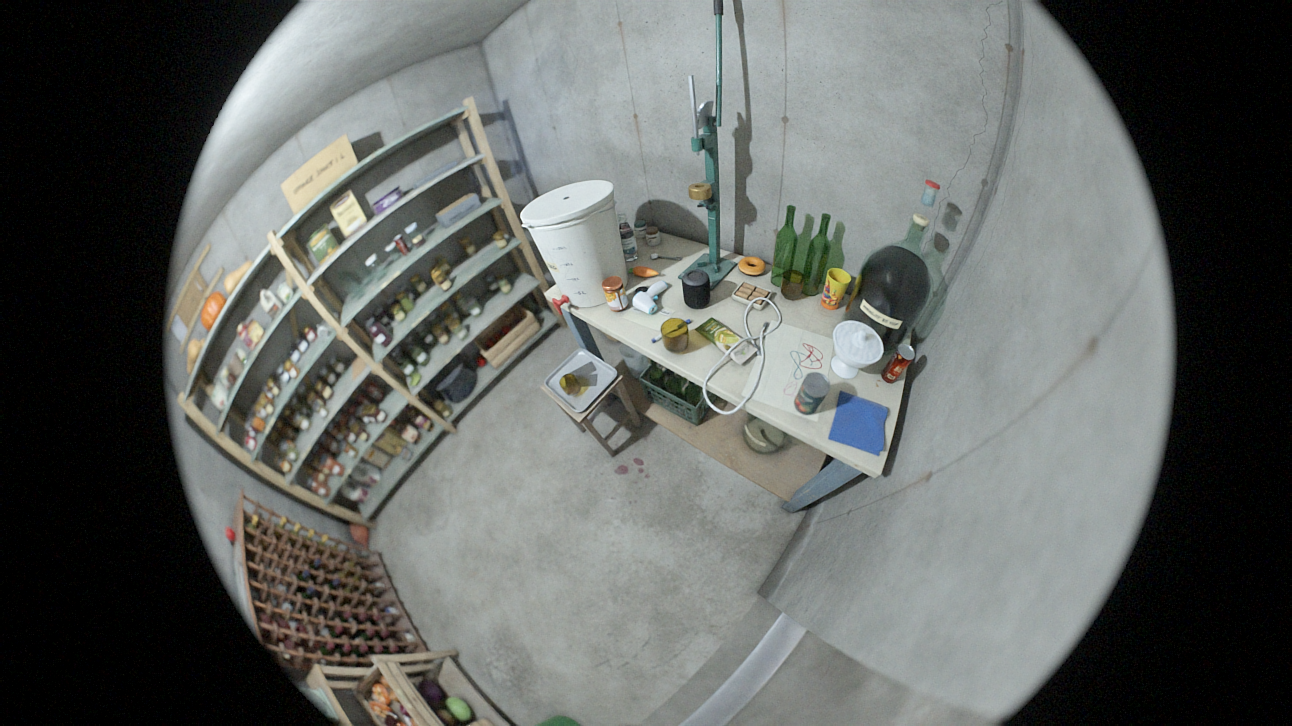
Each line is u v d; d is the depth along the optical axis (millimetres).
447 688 488
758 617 926
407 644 590
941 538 254
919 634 153
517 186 1727
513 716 509
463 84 1017
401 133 905
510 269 2000
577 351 1377
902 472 522
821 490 856
